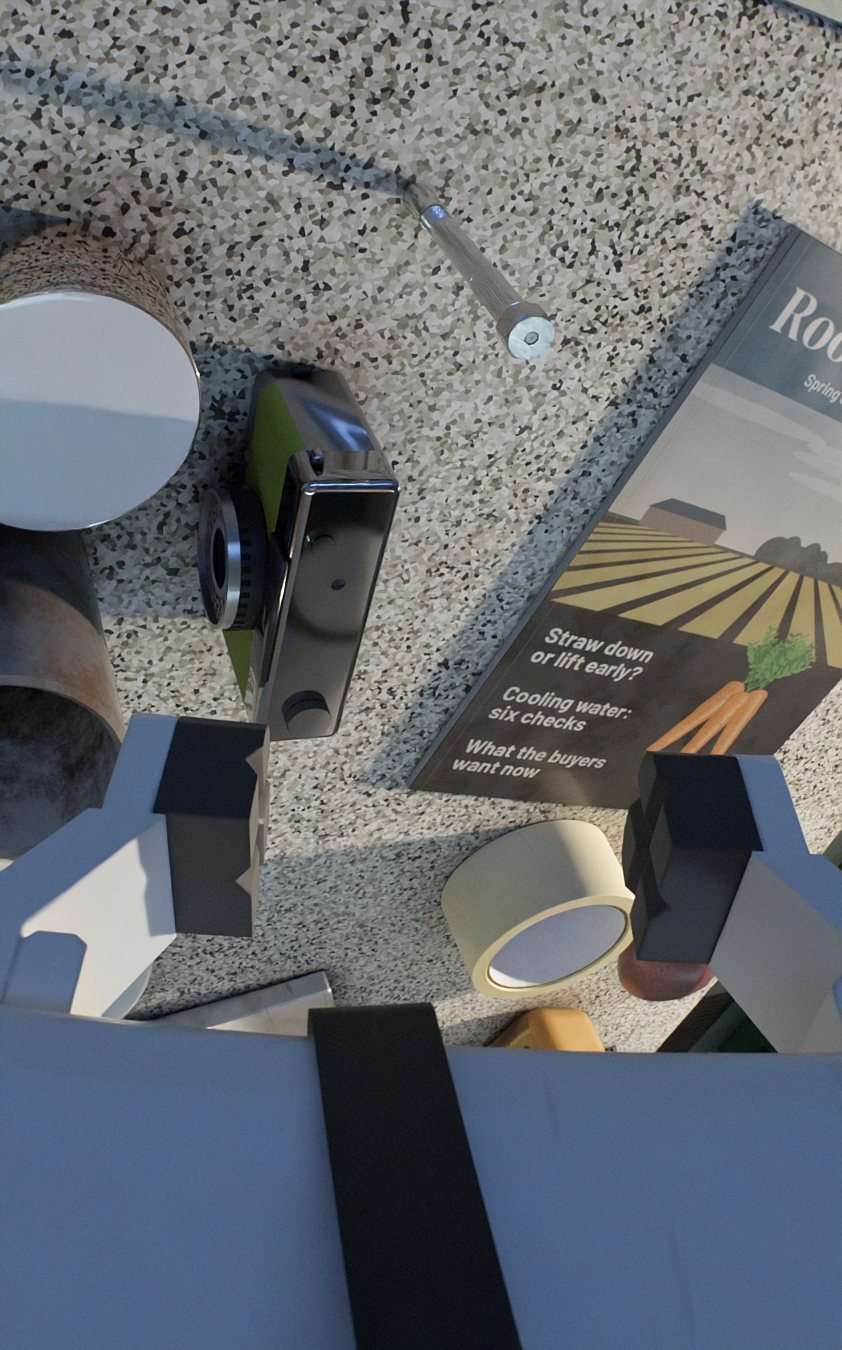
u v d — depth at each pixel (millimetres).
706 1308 65
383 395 387
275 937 603
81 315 281
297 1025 650
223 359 358
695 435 437
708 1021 2986
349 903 601
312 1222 68
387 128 319
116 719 320
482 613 478
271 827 535
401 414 395
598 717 545
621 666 523
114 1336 61
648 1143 75
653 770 123
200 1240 67
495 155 335
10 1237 65
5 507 314
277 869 560
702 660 540
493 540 450
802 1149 74
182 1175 70
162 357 298
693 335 408
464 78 314
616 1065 81
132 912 111
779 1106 77
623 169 351
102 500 323
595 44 317
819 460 468
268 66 295
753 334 410
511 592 474
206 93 295
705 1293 66
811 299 406
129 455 316
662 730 570
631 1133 75
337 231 339
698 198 367
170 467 323
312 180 324
